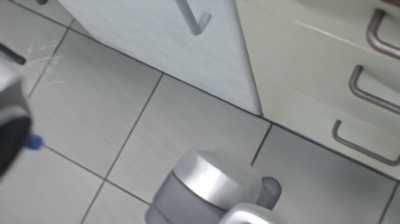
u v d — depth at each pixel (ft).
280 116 3.510
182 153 4.237
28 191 4.430
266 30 2.087
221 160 1.920
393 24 1.512
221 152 2.040
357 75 1.928
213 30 2.519
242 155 4.130
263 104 3.422
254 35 2.217
